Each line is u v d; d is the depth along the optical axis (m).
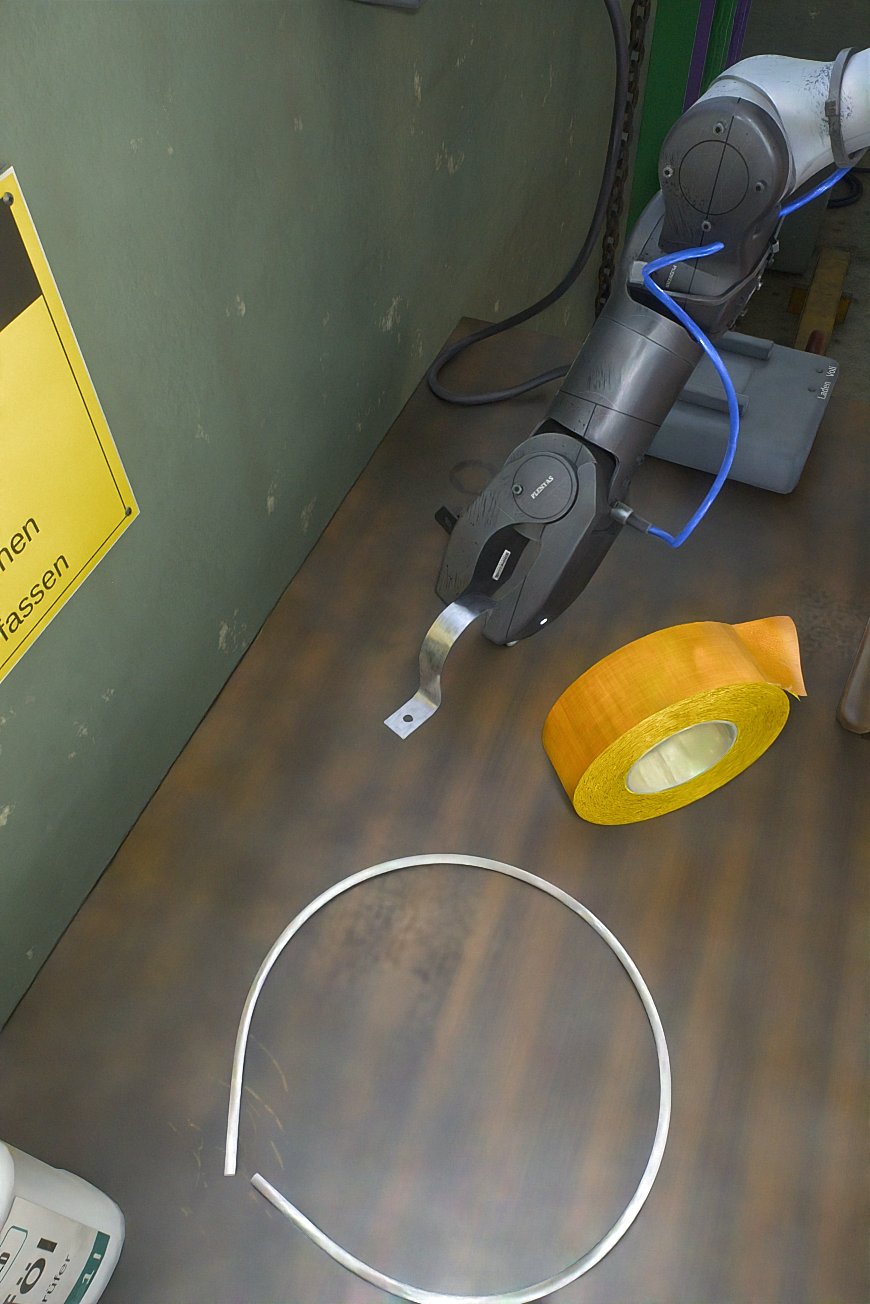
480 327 0.898
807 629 0.675
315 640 0.677
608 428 0.559
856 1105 0.489
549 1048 0.509
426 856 0.570
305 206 0.676
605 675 0.507
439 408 0.828
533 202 1.208
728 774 0.578
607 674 0.506
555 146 1.229
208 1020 0.520
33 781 0.569
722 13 1.702
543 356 0.870
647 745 0.509
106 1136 0.487
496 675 0.656
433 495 0.763
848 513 0.743
